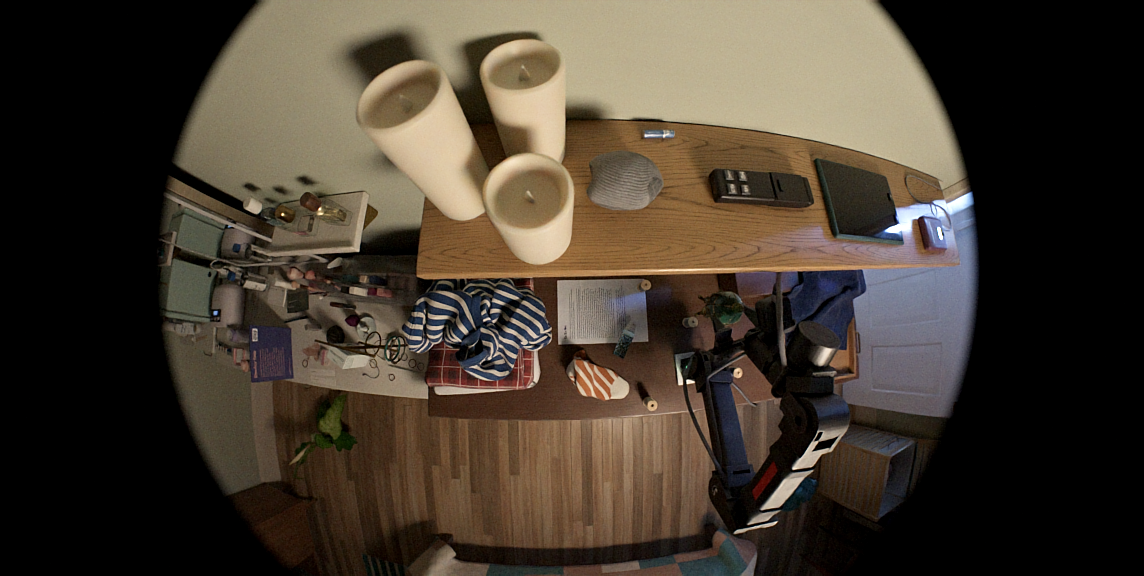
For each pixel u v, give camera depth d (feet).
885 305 3.991
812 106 0.954
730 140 1.146
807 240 1.049
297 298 2.708
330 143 1.140
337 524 4.111
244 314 2.687
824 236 1.055
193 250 1.737
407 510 4.320
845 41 0.603
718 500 1.307
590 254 1.024
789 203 1.036
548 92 0.706
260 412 4.228
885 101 0.787
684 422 4.782
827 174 1.091
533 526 4.337
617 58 0.855
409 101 0.608
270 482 3.898
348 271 2.574
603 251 1.027
